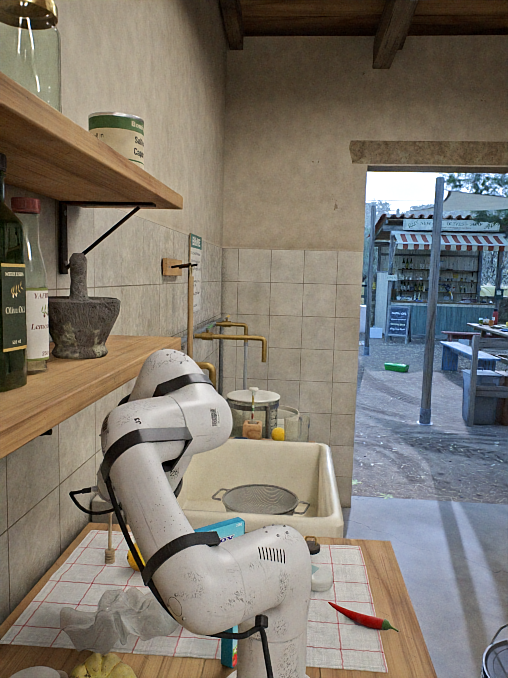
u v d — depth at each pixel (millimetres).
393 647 864
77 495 1221
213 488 1880
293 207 3277
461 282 15531
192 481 1883
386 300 13761
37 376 708
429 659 839
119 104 1416
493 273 45532
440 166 3190
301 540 617
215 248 3067
